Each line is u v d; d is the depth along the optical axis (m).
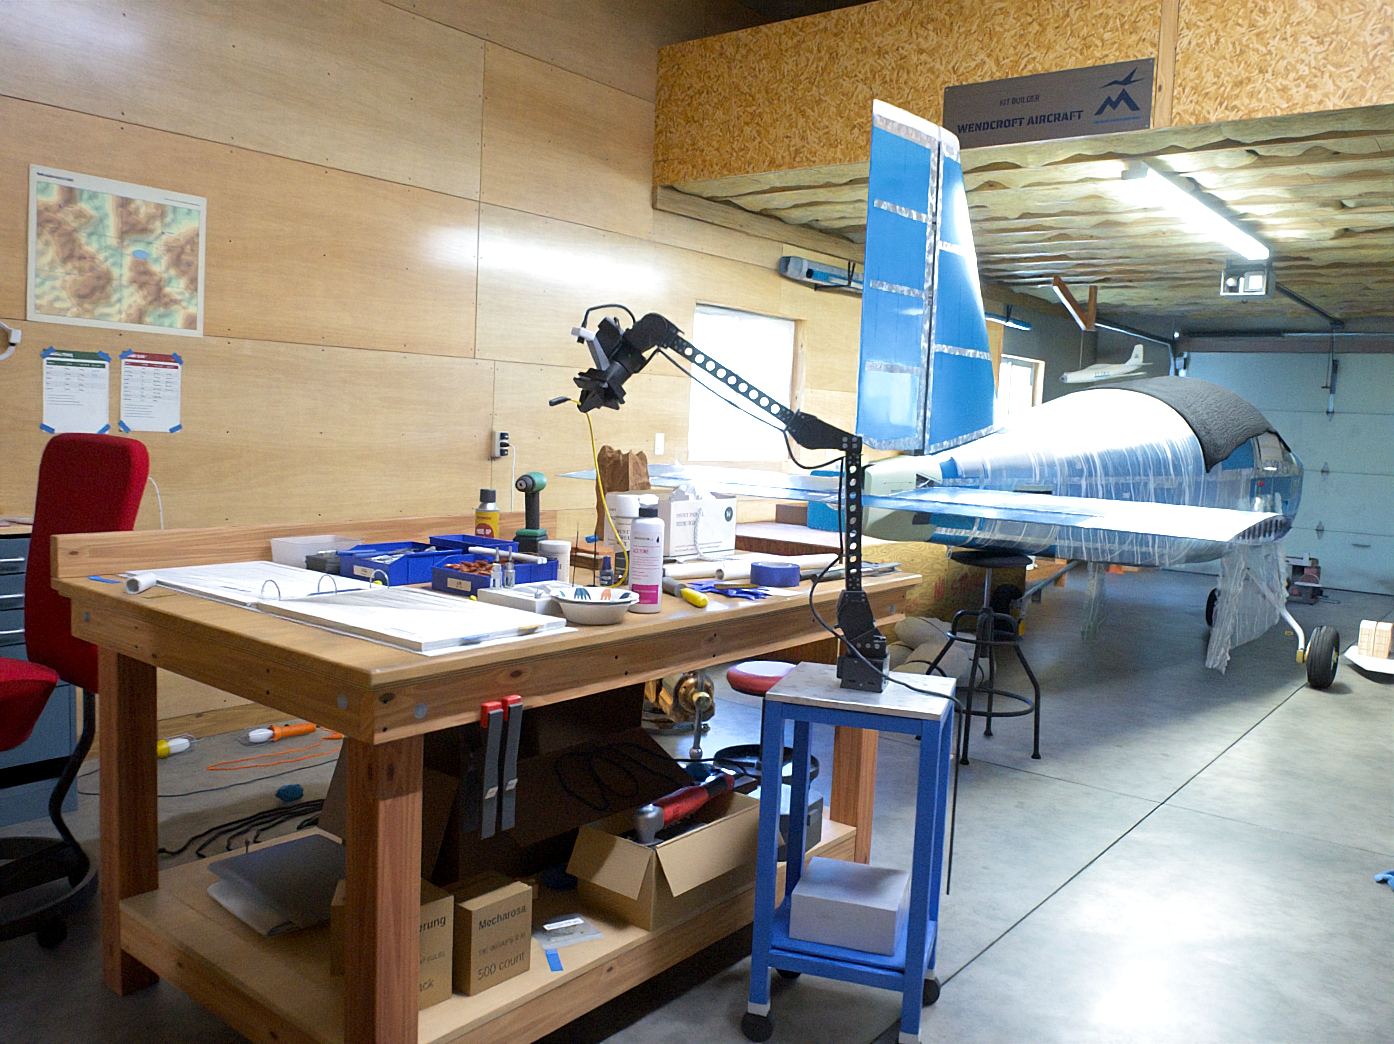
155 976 2.477
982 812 3.872
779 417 2.342
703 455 6.733
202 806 3.575
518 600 2.211
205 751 4.131
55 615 2.812
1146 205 5.951
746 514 6.972
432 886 2.085
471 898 2.112
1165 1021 2.520
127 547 2.462
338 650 1.809
